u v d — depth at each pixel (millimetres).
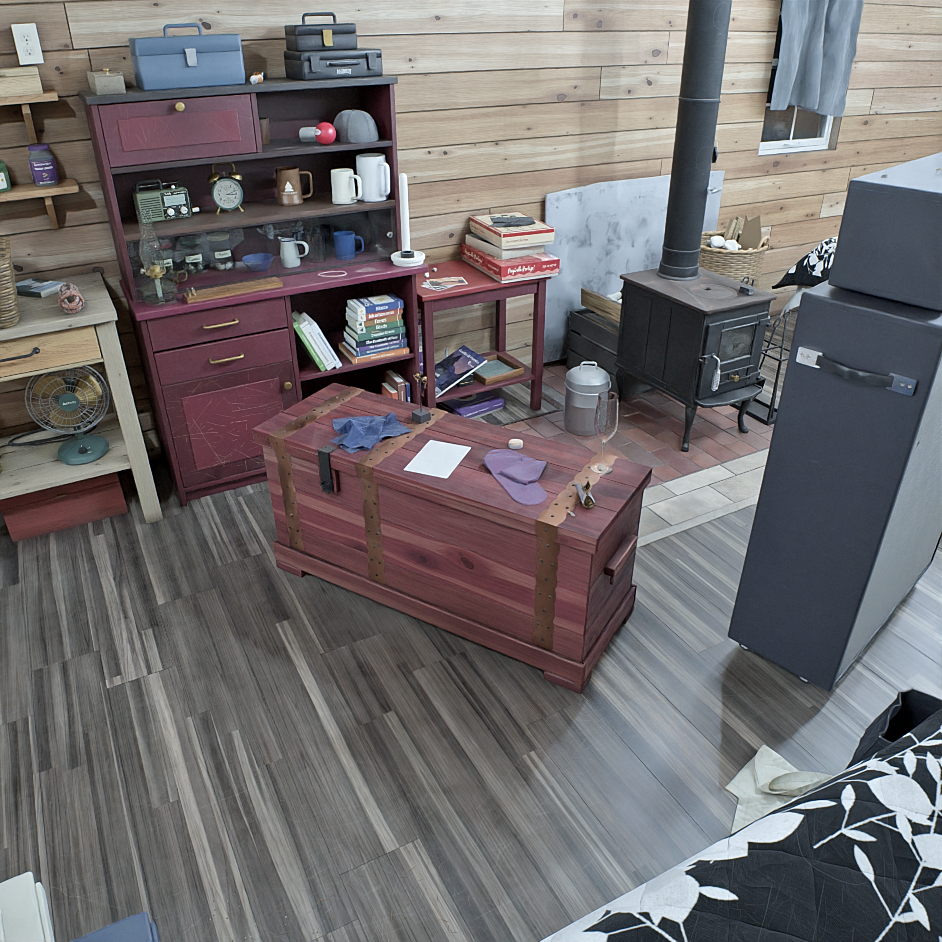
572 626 1995
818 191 4316
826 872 1017
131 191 2688
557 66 3238
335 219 3084
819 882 1006
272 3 2632
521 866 1657
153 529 2764
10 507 2641
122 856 1677
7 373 2339
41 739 1955
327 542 2380
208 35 2383
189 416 2740
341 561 2386
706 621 2320
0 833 1720
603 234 3701
